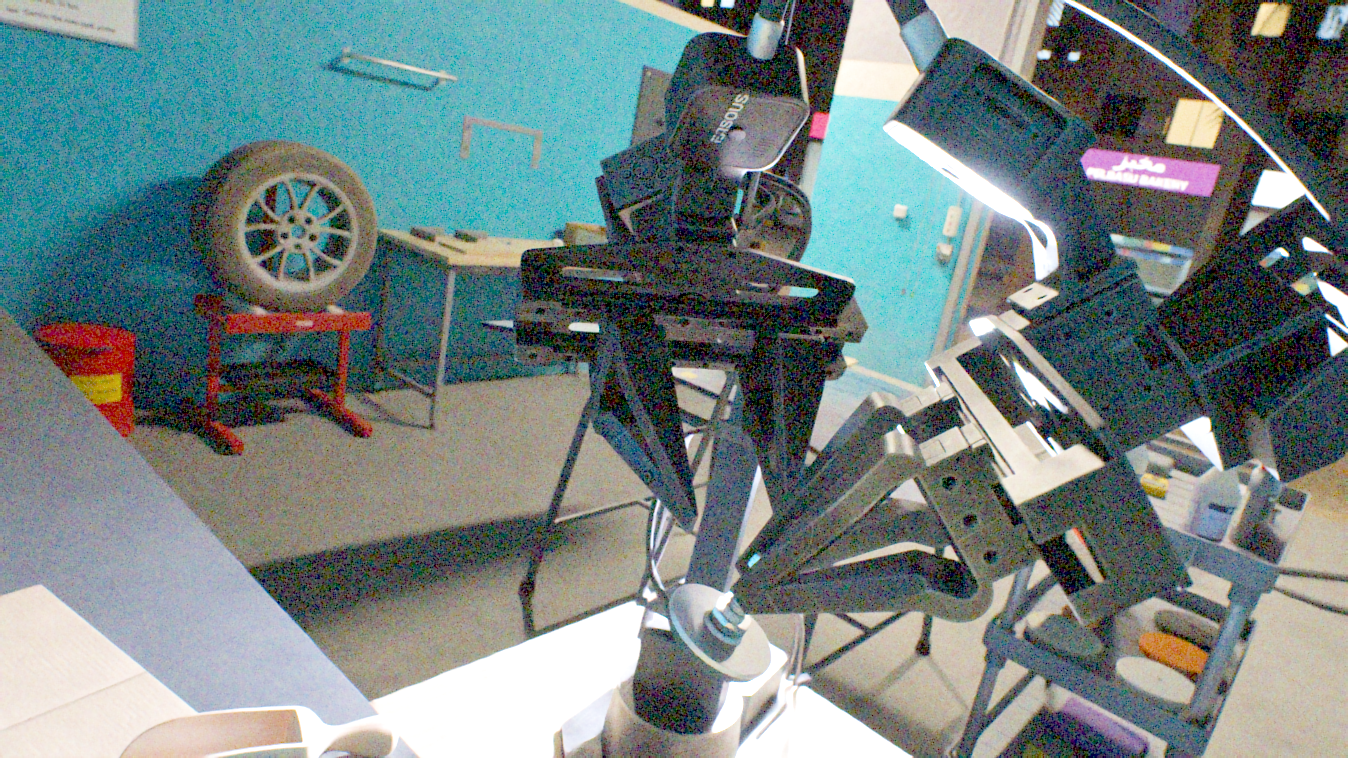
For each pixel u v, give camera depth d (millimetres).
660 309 337
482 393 4352
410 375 4225
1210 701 1513
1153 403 228
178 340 3355
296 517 2739
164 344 3321
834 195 6912
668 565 2904
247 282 3095
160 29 2987
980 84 210
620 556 2901
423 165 3917
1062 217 221
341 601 2333
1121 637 1898
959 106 212
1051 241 228
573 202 4670
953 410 267
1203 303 235
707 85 290
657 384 300
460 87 3934
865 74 6645
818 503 248
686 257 343
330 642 2150
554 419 4169
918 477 223
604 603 2584
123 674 646
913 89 217
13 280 2896
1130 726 2167
